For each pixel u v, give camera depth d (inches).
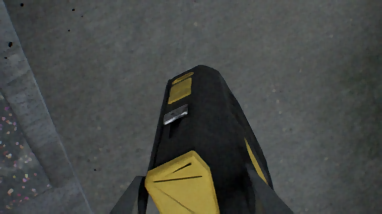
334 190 77.77
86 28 60.59
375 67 74.89
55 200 27.48
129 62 63.20
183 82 13.94
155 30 63.28
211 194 9.56
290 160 73.92
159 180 9.52
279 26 68.41
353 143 76.82
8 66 25.11
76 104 62.33
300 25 69.36
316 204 77.30
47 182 26.84
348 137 76.26
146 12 62.40
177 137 10.57
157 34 63.48
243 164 10.92
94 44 61.33
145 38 63.12
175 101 12.87
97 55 61.75
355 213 80.23
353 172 78.13
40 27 58.88
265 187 9.53
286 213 8.11
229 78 67.89
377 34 73.67
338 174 77.29
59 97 61.48
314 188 76.46
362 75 74.47
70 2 59.30
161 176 9.51
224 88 14.00
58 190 27.40
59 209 27.67
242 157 11.05
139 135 65.82
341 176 77.56
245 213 10.70
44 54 59.75
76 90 61.94
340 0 70.42
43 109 26.15
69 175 27.40
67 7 59.32
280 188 74.51
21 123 25.96
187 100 12.49
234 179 10.40
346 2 70.80
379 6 72.68
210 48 66.08
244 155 11.08
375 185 80.19
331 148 75.73
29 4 57.89
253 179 10.09
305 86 71.83
